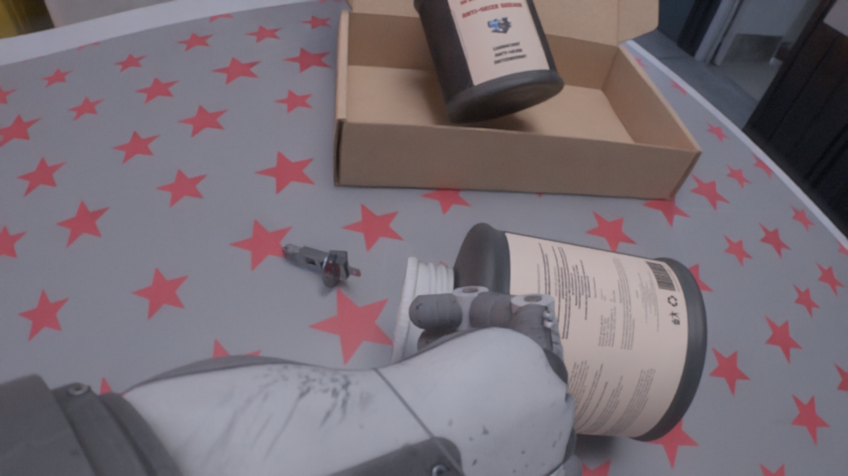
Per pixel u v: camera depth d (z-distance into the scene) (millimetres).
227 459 62
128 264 256
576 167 336
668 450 237
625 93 427
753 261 349
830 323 320
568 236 330
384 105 388
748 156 456
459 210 328
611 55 439
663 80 526
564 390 96
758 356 288
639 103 406
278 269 274
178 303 248
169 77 377
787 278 344
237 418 66
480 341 94
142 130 330
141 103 350
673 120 361
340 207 312
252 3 491
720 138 466
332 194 318
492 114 388
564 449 99
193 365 76
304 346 246
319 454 68
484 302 147
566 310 181
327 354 246
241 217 293
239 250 277
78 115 330
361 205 316
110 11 623
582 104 444
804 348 298
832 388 278
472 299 151
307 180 323
